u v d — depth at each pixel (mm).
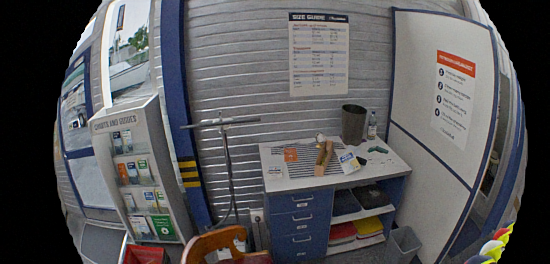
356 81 2063
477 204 2225
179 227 1927
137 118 1452
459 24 1020
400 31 1772
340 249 2042
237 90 1920
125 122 1438
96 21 1198
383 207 1962
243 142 2127
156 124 1679
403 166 1750
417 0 1760
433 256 1548
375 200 1968
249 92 1946
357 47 1925
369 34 1885
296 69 1924
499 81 796
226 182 2270
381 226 2124
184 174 1977
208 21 1621
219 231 1422
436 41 1347
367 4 1753
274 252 1841
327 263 2027
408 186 2000
